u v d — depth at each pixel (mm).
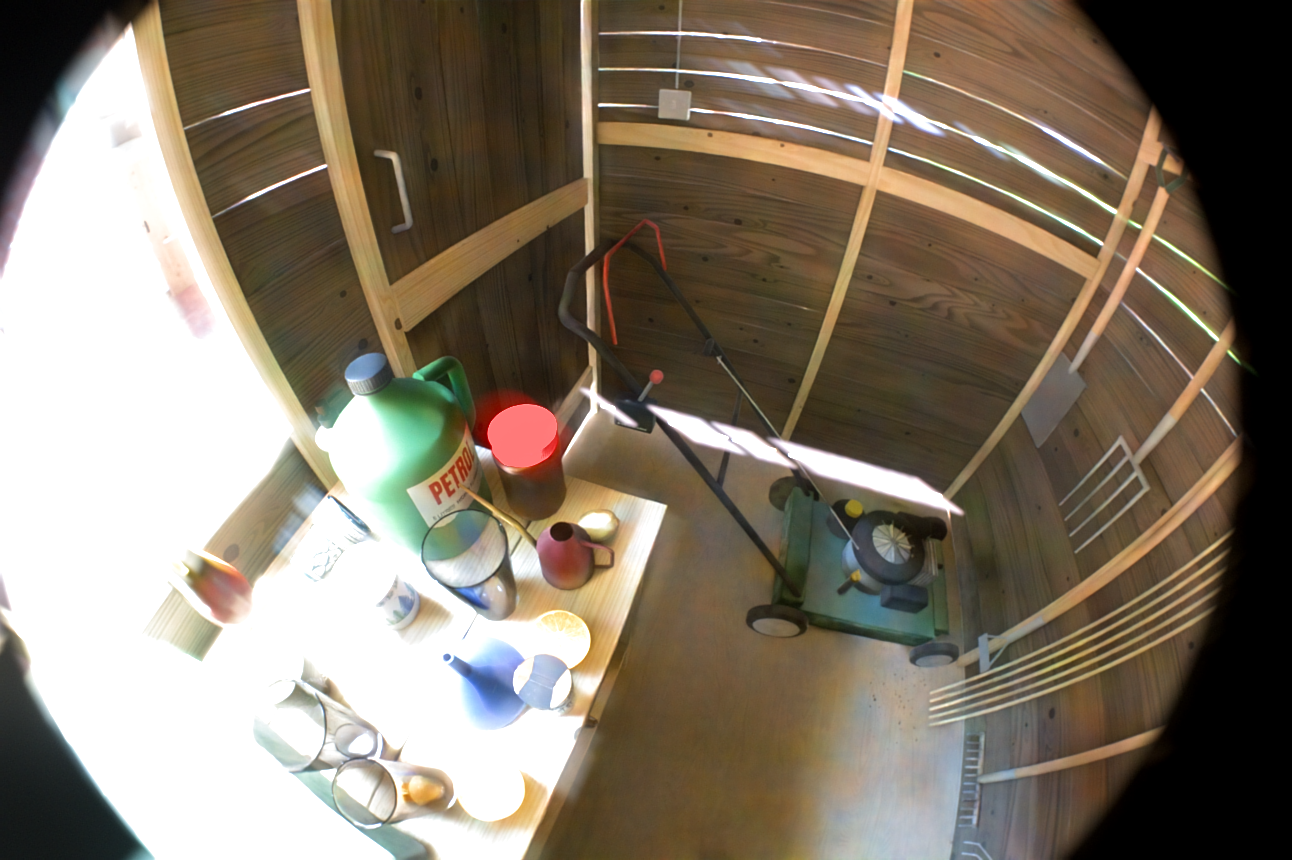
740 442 1839
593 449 1806
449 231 746
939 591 1129
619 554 535
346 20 341
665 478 1696
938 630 1037
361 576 438
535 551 536
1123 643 433
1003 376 1120
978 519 1272
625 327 1646
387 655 421
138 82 150
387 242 609
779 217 1140
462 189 735
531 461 470
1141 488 512
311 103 372
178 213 263
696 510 1585
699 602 1319
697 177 1147
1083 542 688
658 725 1034
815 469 1724
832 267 1178
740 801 854
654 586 1364
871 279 1146
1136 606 434
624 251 1418
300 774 256
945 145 776
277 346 471
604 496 601
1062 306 859
